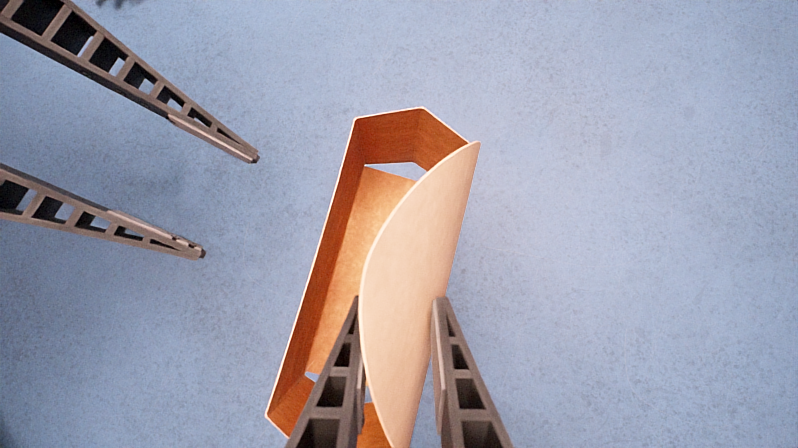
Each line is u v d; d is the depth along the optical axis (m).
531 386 0.349
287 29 0.433
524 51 0.401
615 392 0.342
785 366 0.332
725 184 0.360
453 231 0.143
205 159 0.417
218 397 0.375
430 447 0.349
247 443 0.366
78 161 0.432
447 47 0.410
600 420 0.339
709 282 0.348
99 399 0.387
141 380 0.385
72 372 0.394
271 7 0.440
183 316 0.392
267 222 0.399
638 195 0.366
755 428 0.327
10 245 0.424
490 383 0.353
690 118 0.373
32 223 0.141
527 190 0.378
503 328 0.359
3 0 0.149
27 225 0.426
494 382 0.353
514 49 0.402
